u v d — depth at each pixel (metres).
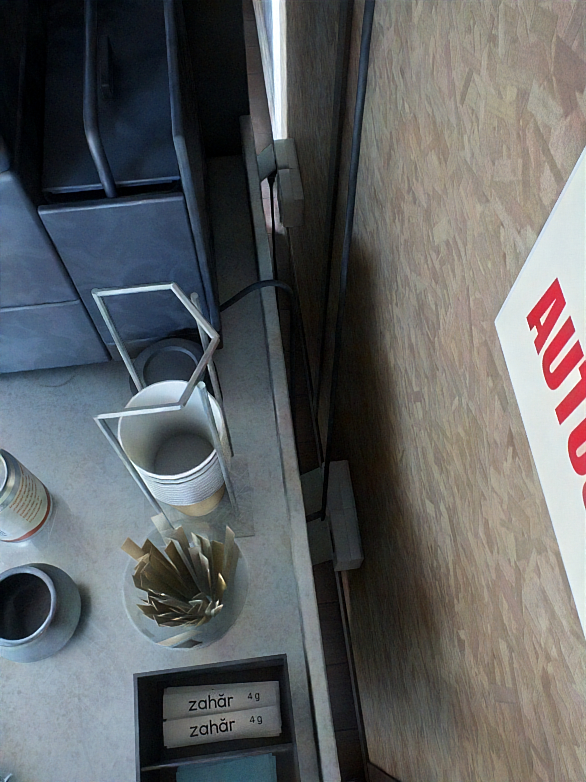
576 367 0.281
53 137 0.550
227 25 0.738
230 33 0.747
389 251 0.629
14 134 0.486
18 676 0.617
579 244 0.267
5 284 0.593
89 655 0.624
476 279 0.403
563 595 0.330
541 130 0.298
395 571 0.788
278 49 1.537
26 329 0.660
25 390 0.737
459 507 0.493
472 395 0.435
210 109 0.836
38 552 0.664
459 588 0.518
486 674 0.473
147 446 0.596
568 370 0.289
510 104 0.328
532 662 0.382
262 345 0.759
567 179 0.280
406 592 0.735
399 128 0.543
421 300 0.534
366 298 0.776
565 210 0.276
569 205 0.272
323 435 1.500
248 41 2.236
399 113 0.537
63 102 0.566
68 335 0.679
